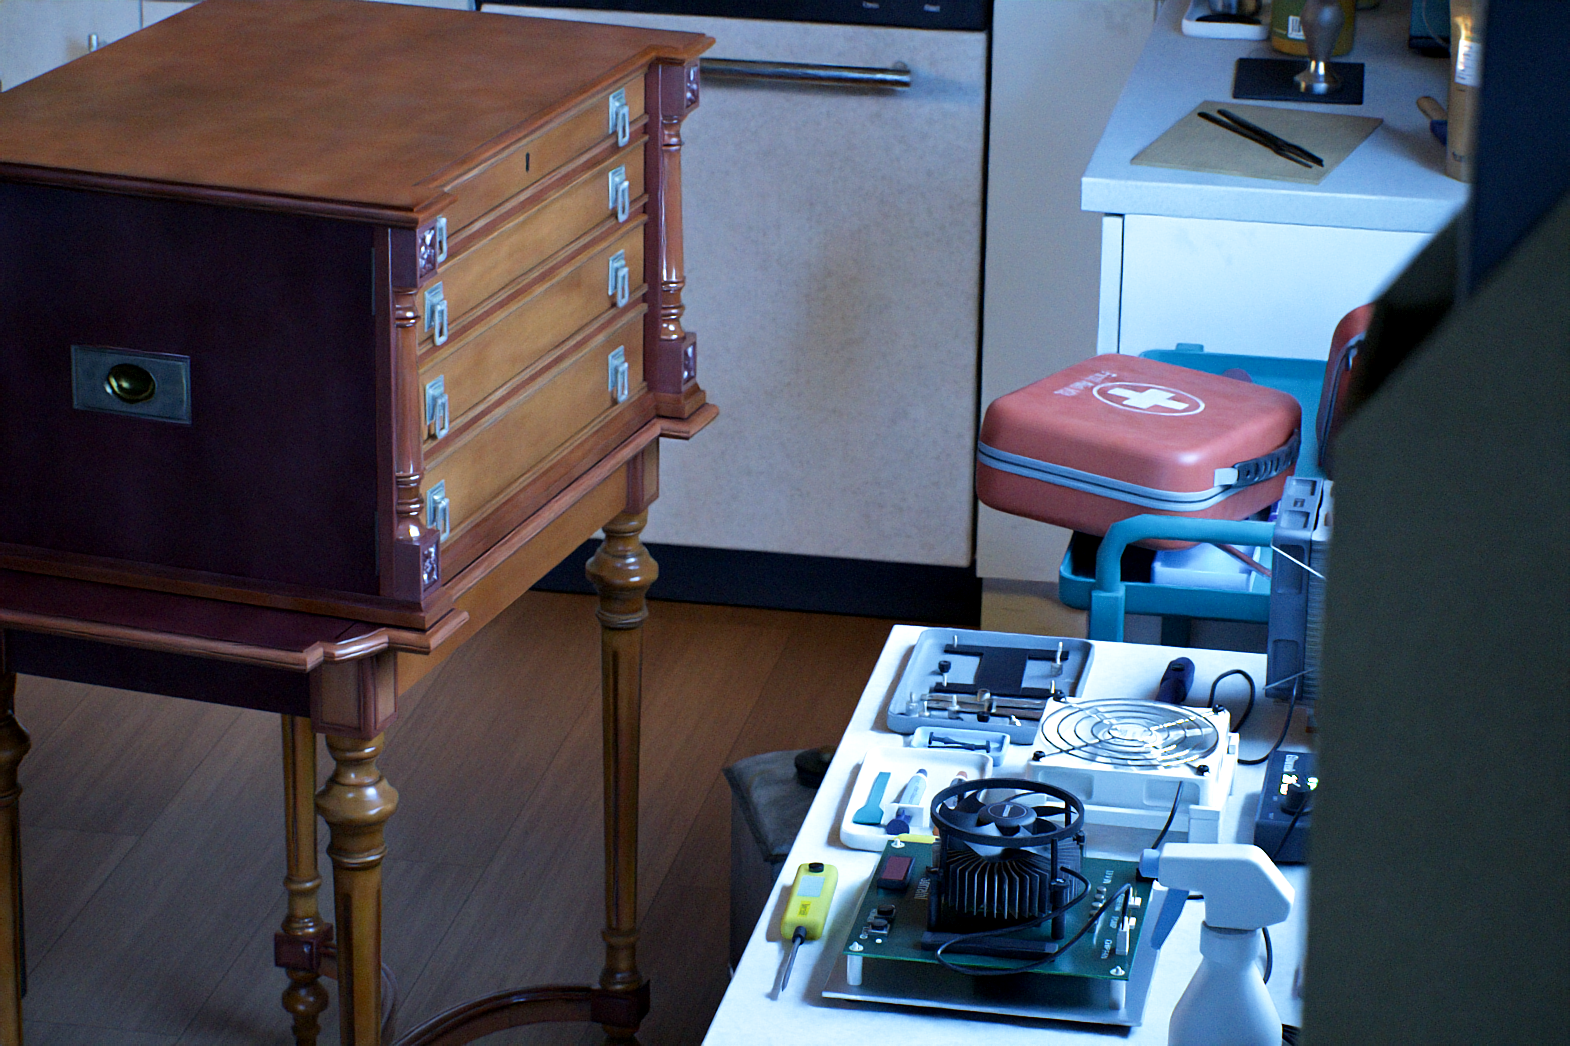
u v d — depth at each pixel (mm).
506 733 5035
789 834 4183
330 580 3401
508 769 4935
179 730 5029
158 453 3420
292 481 3386
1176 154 3889
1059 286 5113
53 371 3429
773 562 5396
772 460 5257
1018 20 5023
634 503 3924
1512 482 705
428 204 3293
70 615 3400
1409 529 710
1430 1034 737
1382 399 705
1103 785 2826
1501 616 712
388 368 3328
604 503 3875
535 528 3623
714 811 4832
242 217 3332
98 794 4851
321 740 5007
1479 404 702
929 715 3023
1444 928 731
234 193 3315
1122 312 3856
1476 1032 736
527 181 3576
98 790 4861
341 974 3508
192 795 4852
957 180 5106
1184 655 3169
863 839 2829
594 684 5182
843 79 5030
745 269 5188
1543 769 719
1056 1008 2596
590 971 4444
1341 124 3998
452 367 3476
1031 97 5048
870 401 5211
